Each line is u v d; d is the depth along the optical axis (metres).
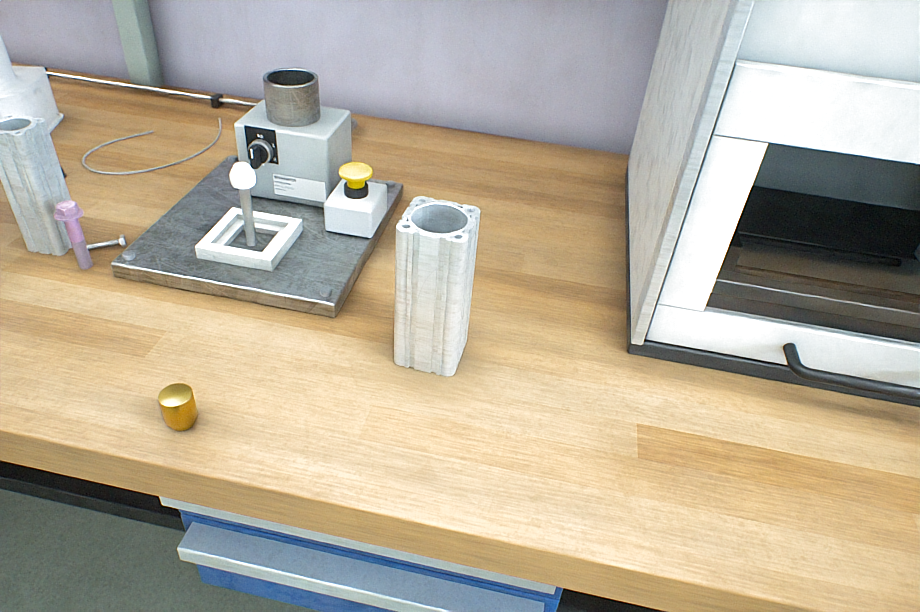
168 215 0.806
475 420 0.607
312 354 0.660
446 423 0.601
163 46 1.144
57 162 0.728
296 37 1.087
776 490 0.569
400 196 0.909
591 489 0.556
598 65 1.019
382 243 0.827
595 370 0.671
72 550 1.389
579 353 0.690
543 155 1.061
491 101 1.087
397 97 1.115
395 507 0.528
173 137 1.018
